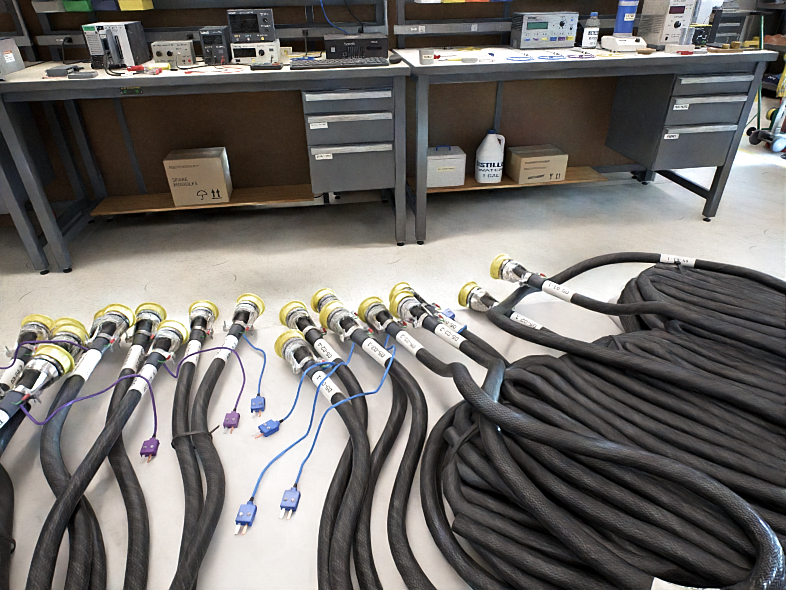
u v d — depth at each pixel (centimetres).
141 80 212.6
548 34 267.4
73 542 47.3
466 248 271.1
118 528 52.2
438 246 273.8
